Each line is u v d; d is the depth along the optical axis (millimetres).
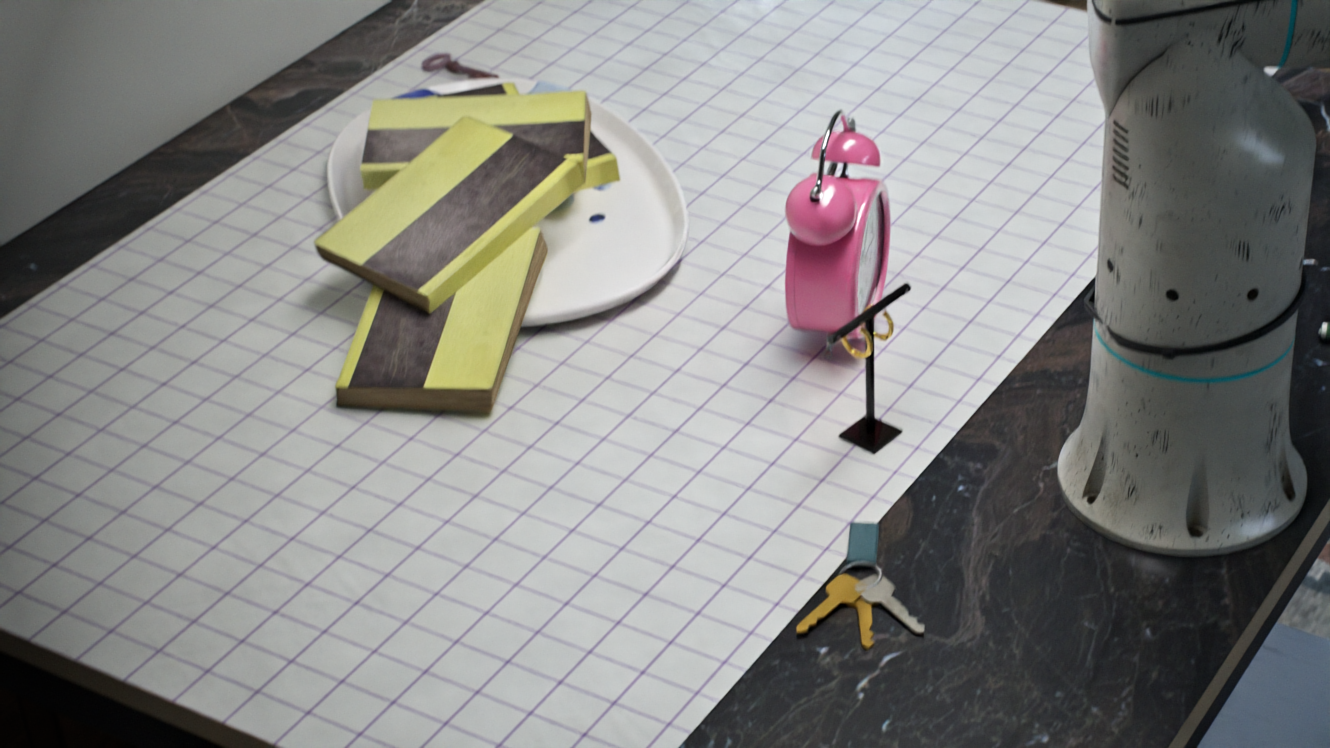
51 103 1826
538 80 2032
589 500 1569
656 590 1496
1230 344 1455
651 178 1882
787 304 1659
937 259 1805
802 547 1530
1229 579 1506
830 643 1458
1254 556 1525
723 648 1452
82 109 1856
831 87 2022
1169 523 1522
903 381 1677
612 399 1660
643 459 1604
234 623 1470
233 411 1648
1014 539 1538
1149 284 1444
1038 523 1551
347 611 1479
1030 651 1452
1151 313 1454
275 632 1464
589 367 1691
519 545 1531
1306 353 1707
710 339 1719
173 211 1860
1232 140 1382
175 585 1499
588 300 1745
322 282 1779
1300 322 1739
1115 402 1510
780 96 2009
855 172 1909
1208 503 1517
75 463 1601
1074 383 1677
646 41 2089
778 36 2097
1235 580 1506
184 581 1502
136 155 1922
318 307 1752
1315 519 1555
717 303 1757
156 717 1436
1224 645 1456
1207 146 1380
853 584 1494
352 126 1928
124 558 1521
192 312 1747
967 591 1497
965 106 1996
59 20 1810
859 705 1413
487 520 1552
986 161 1923
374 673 1434
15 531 1542
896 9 2139
